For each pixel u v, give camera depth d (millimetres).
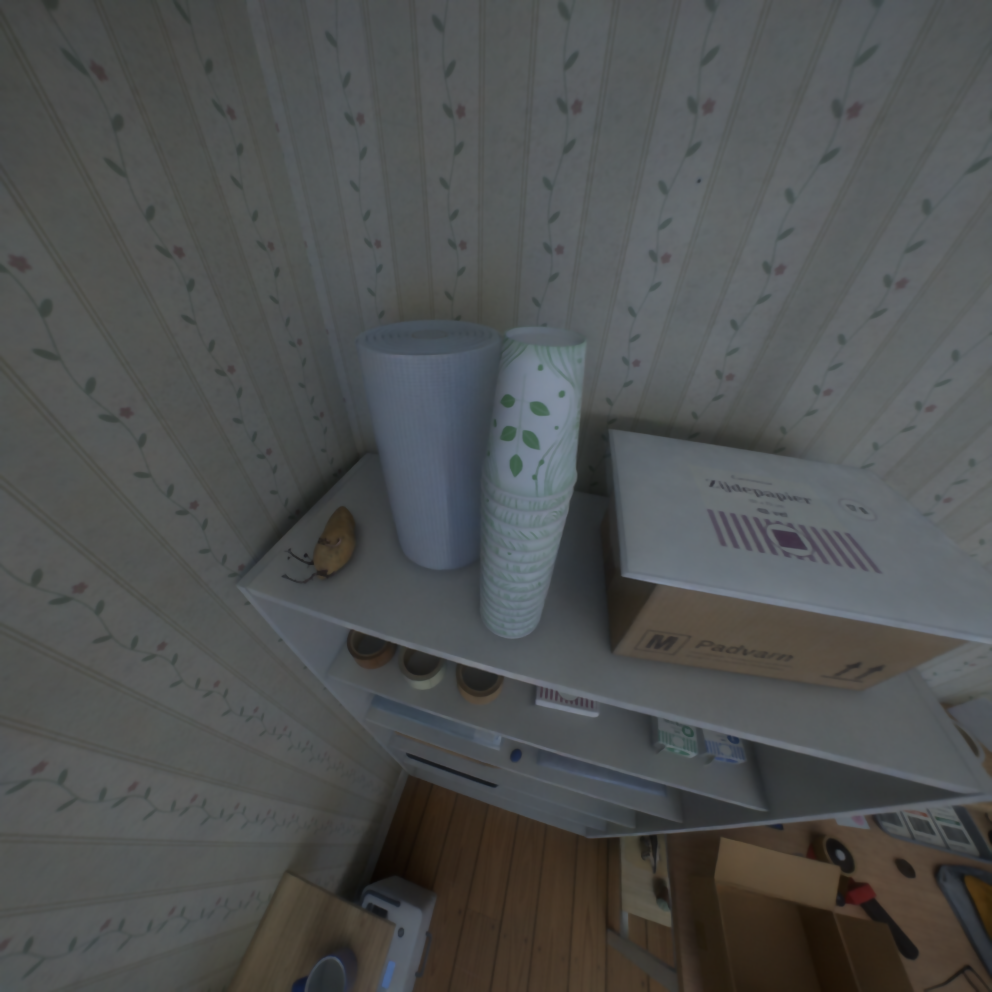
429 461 341
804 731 311
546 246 399
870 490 357
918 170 273
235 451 436
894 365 370
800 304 363
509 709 617
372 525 528
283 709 623
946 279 312
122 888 369
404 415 309
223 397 404
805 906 758
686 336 419
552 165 347
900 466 438
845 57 247
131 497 326
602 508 575
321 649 625
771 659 325
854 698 334
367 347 290
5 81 197
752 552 279
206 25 292
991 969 691
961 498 439
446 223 410
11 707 260
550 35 285
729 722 319
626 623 341
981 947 716
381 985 841
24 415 242
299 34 325
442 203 397
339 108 359
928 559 276
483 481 280
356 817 1073
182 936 463
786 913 778
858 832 901
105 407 291
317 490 619
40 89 211
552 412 207
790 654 314
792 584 253
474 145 353
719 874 747
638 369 463
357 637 694
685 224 349
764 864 735
